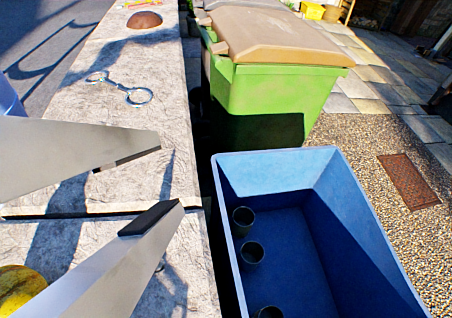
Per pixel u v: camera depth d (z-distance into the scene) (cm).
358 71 311.0
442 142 223.9
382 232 51.3
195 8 115.3
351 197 63.5
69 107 58.2
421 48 437.2
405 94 288.0
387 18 525.2
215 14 96.8
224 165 66.3
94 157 6.6
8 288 22.6
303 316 66.0
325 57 77.9
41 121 5.1
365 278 55.9
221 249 61.4
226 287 60.8
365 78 299.0
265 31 80.2
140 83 67.3
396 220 151.8
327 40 85.5
